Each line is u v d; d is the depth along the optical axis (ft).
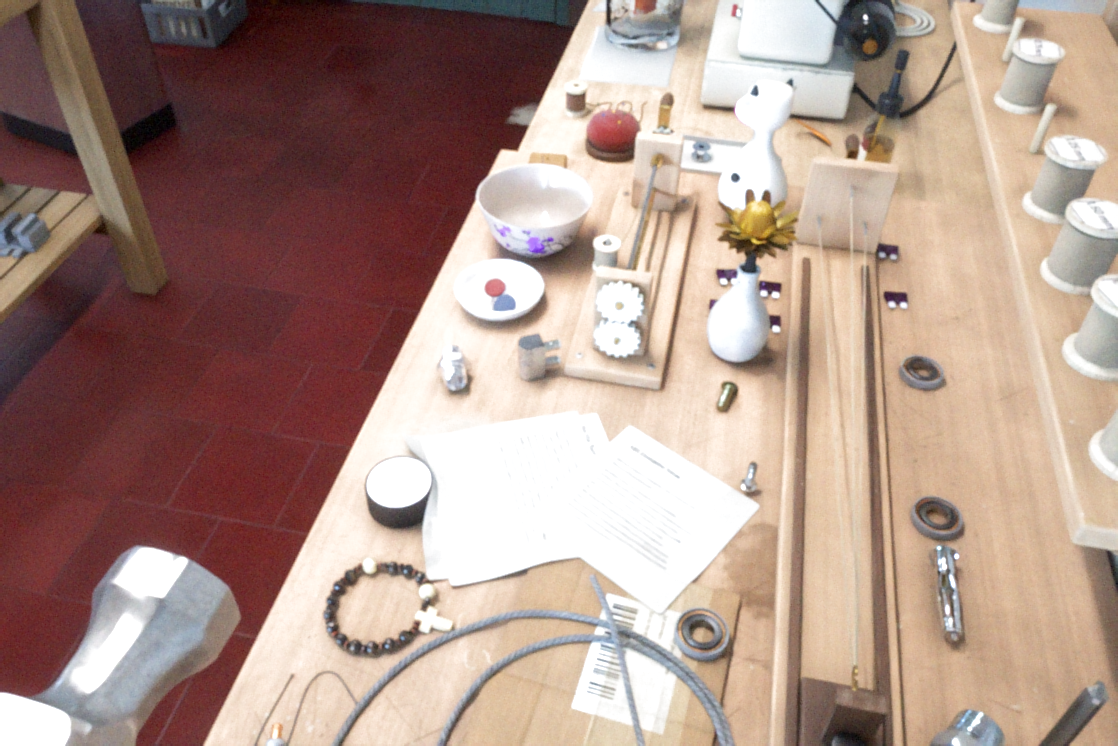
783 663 1.700
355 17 10.169
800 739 1.564
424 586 1.818
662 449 2.125
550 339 2.397
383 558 1.903
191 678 4.536
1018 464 2.109
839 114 3.463
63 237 6.041
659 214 2.746
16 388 5.965
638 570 1.870
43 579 4.933
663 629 1.776
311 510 5.287
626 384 2.274
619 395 2.253
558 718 1.645
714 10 4.248
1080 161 1.567
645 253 2.605
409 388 2.261
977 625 1.807
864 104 3.615
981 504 2.024
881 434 2.116
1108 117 1.927
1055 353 1.395
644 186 2.713
